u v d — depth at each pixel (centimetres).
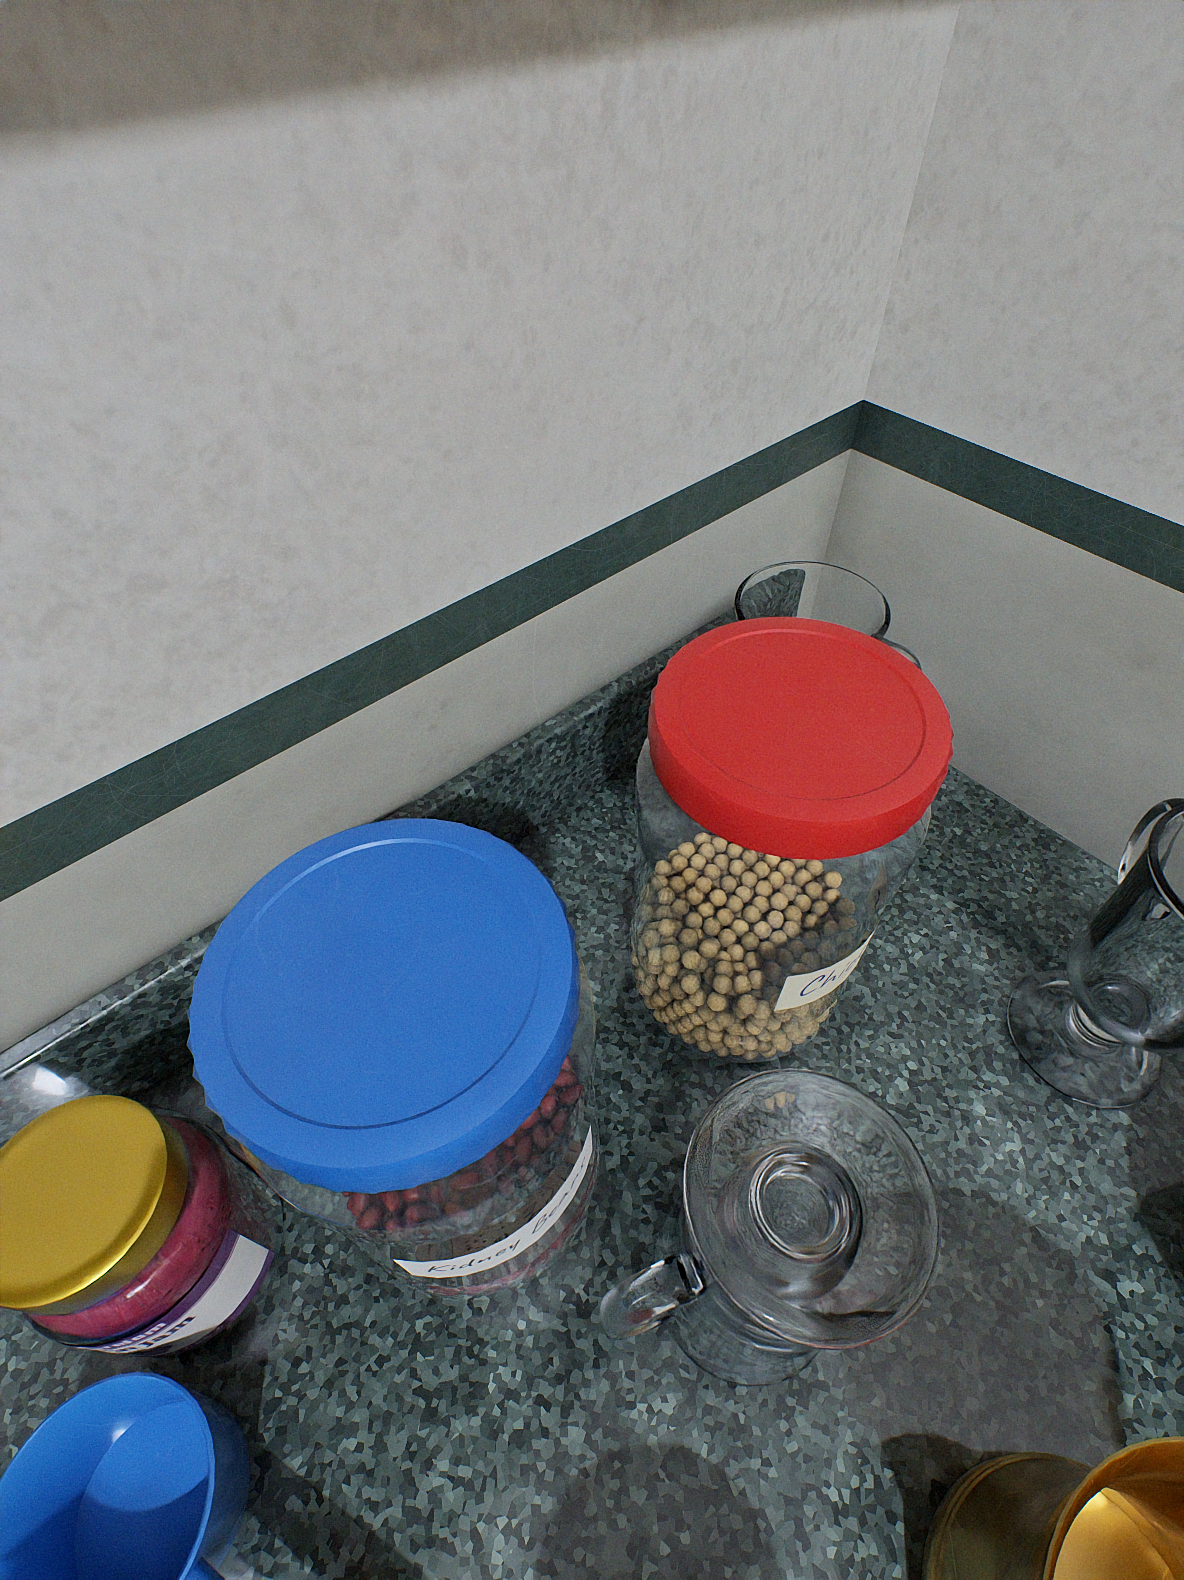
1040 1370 30.2
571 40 24.0
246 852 34.7
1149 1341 30.7
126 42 17.7
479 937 21.2
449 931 21.3
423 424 28.2
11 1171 25.6
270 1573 26.9
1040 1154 35.2
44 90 17.3
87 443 21.8
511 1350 30.8
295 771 33.8
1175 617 39.5
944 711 26.4
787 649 28.7
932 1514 27.6
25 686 24.4
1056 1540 19.1
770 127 30.7
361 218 23.0
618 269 29.9
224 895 35.4
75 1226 24.5
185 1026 36.7
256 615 28.3
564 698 43.9
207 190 20.3
